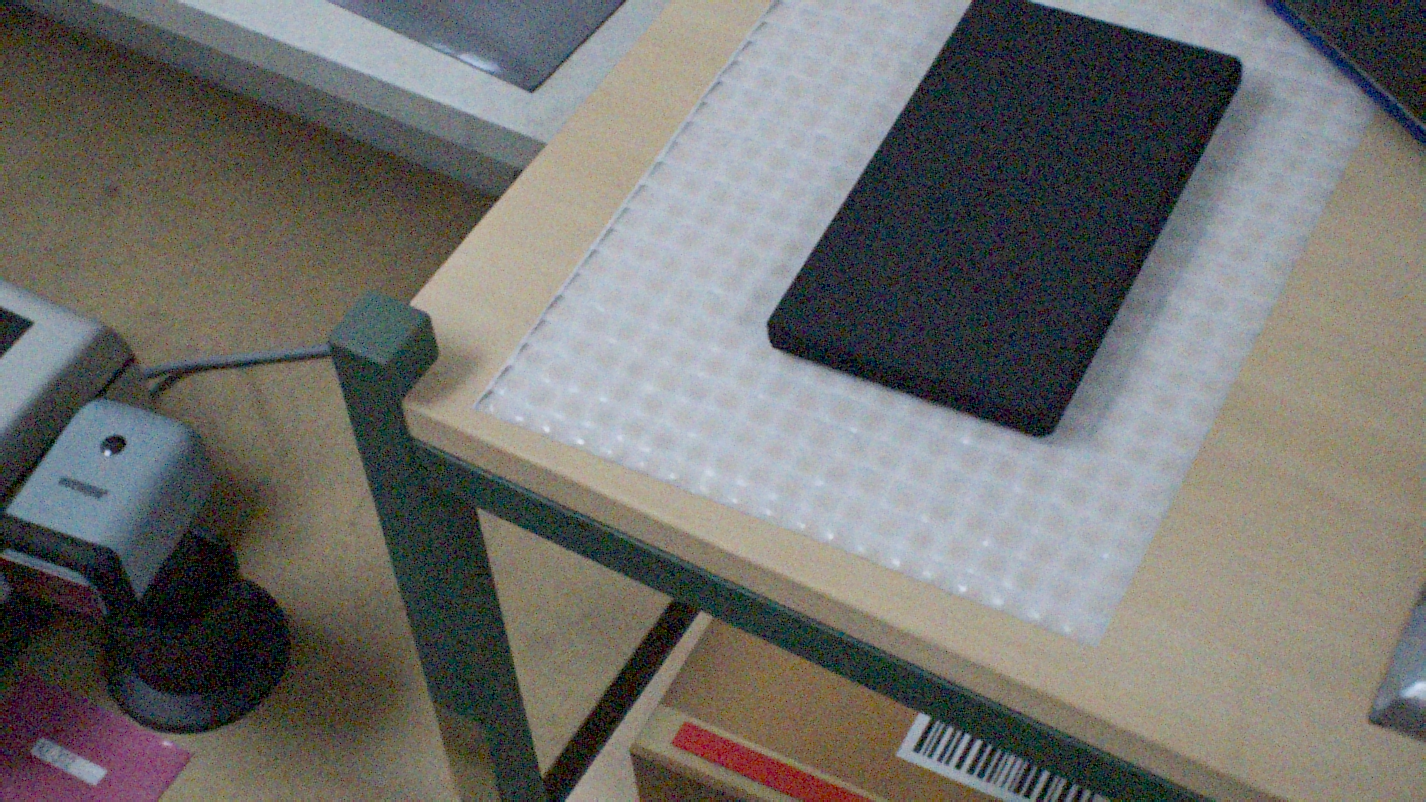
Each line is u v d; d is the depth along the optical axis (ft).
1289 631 2.359
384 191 4.623
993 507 2.484
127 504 3.539
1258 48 2.852
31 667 4.023
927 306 2.585
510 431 2.606
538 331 2.690
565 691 3.893
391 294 4.459
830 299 2.605
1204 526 2.444
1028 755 2.436
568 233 2.777
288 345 4.406
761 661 3.499
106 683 3.989
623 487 2.545
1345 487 2.457
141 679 3.930
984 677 2.386
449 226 4.550
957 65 2.805
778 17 2.964
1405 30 2.796
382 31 3.266
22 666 4.026
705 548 2.507
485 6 3.252
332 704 3.921
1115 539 2.445
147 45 4.869
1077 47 2.803
